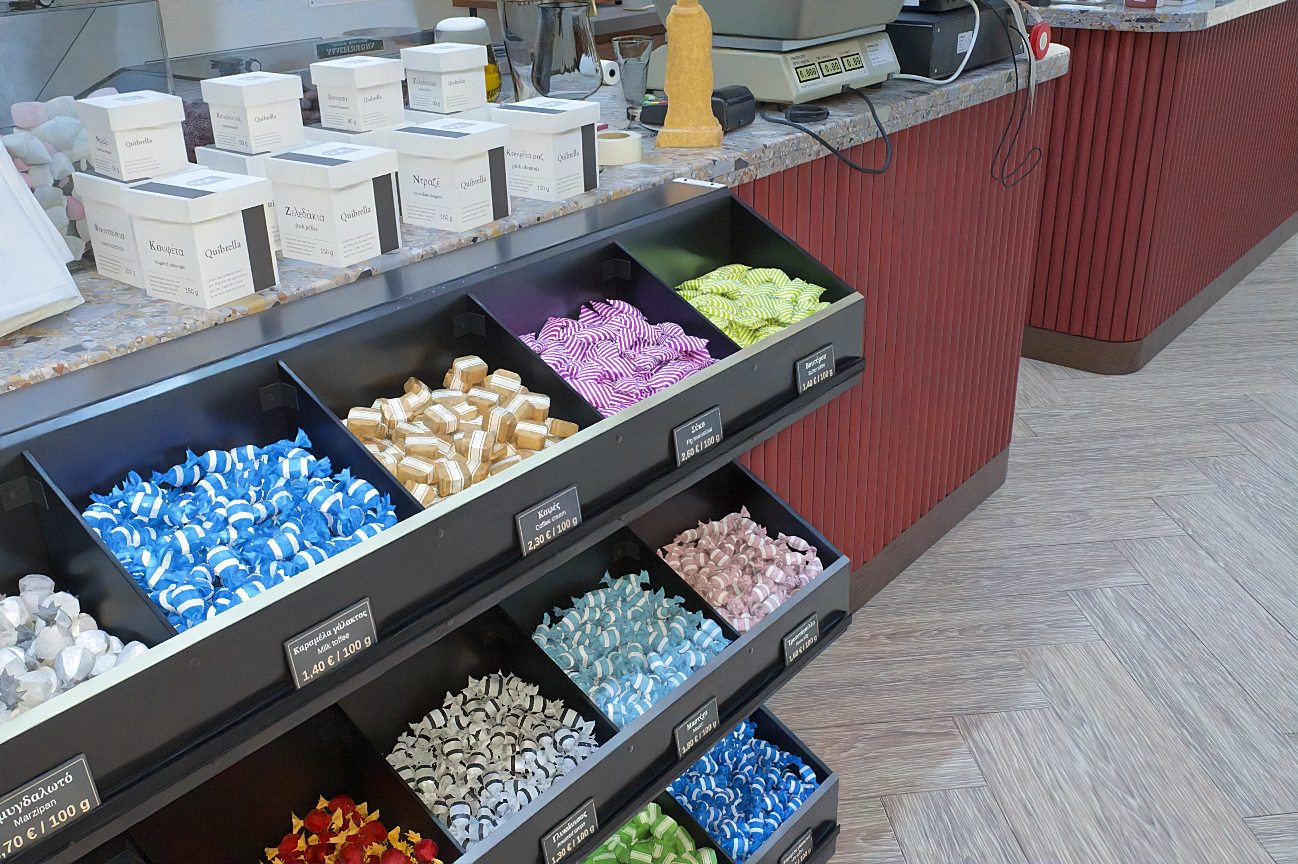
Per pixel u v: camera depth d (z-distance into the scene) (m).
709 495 1.570
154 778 0.772
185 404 0.942
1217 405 3.140
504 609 1.305
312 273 1.143
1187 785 1.855
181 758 0.786
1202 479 2.768
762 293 1.364
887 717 2.023
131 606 0.817
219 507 0.907
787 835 1.585
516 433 1.042
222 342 1.001
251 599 0.823
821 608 1.495
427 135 1.236
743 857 1.567
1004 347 2.572
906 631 2.249
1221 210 3.629
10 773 0.707
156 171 1.100
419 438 1.009
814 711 2.043
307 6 2.823
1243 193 3.783
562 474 1.037
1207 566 2.428
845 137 1.783
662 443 1.142
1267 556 2.456
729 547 1.527
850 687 2.100
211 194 1.028
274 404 1.005
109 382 0.926
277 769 1.108
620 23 3.585
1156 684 2.085
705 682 1.317
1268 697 2.044
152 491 0.906
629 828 1.541
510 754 1.218
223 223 1.048
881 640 2.225
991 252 2.396
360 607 0.888
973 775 1.889
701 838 1.550
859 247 1.973
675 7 1.566
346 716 1.138
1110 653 2.170
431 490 0.975
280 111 1.188
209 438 0.966
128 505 0.878
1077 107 3.137
